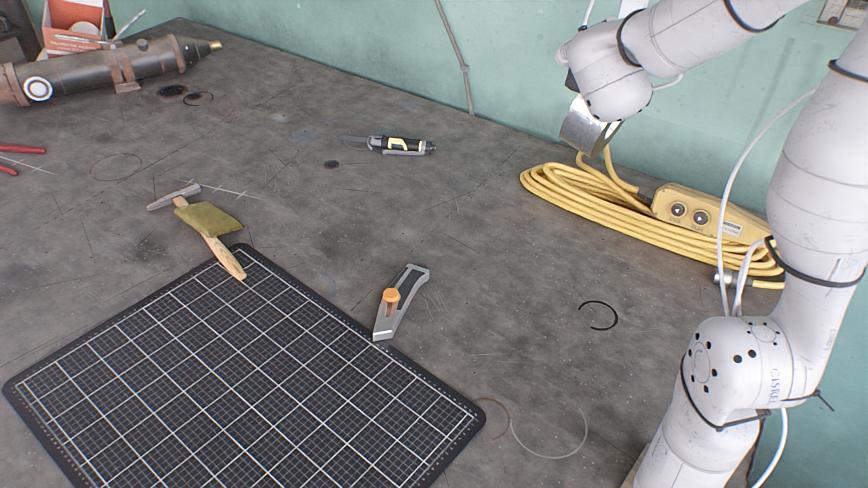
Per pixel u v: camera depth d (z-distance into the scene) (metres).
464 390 0.929
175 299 1.052
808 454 1.608
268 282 1.088
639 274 1.129
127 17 2.227
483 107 1.563
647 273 1.132
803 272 0.522
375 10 1.581
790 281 0.555
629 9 0.792
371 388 0.924
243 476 0.815
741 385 0.568
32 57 2.636
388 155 1.409
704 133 1.282
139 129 1.471
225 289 1.073
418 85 1.642
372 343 0.989
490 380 0.944
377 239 1.187
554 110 1.452
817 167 0.462
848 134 0.445
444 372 0.954
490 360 0.973
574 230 1.221
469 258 1.152
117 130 1.466
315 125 1.502
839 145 0.448
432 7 1.480
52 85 1.513
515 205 1.278
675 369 0.967
